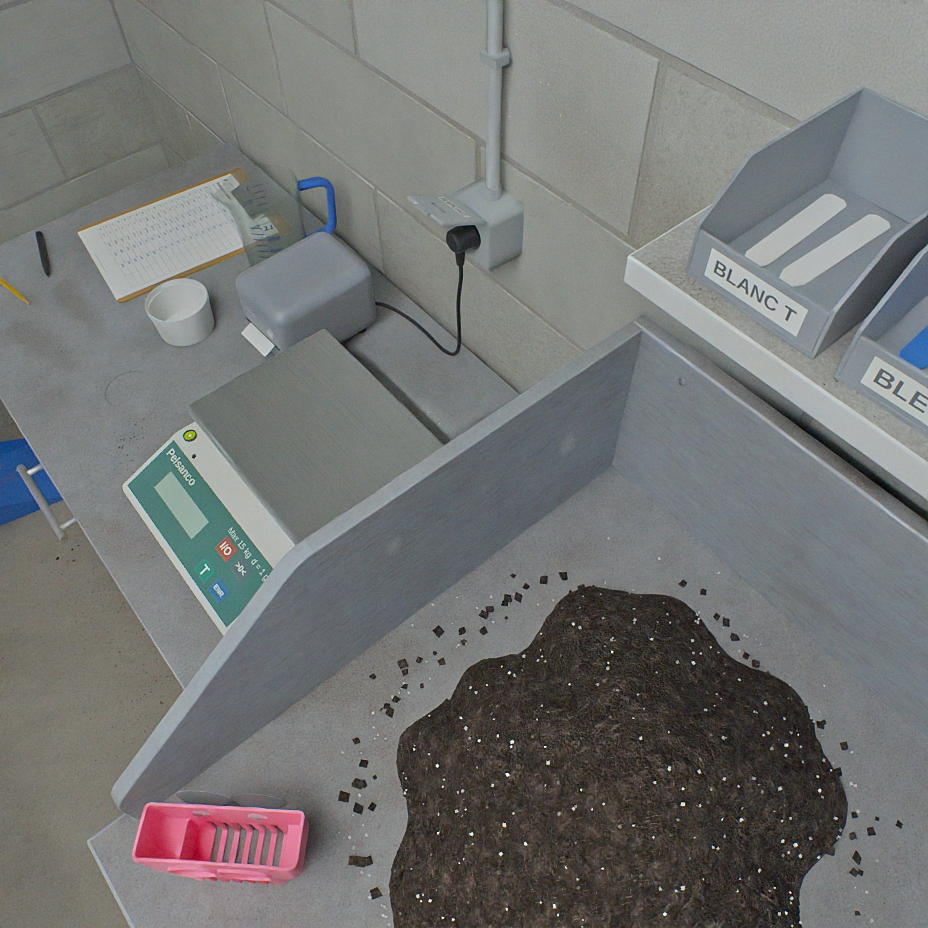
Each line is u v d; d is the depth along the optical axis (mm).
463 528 864
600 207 850
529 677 833
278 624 732
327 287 1138
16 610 1922
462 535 874
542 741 751
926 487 454
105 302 1311
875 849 775
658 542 978
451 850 741
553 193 904
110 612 1916
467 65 895
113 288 1325
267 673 780
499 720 793
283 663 788
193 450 1030
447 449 754
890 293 442
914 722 835
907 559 718
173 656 955
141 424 1161
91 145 1905
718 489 888
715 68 647
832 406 477
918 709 819
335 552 716
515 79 845
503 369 1226
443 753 796
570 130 822
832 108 520
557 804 695
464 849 733
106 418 1169
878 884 757
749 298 504
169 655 956
